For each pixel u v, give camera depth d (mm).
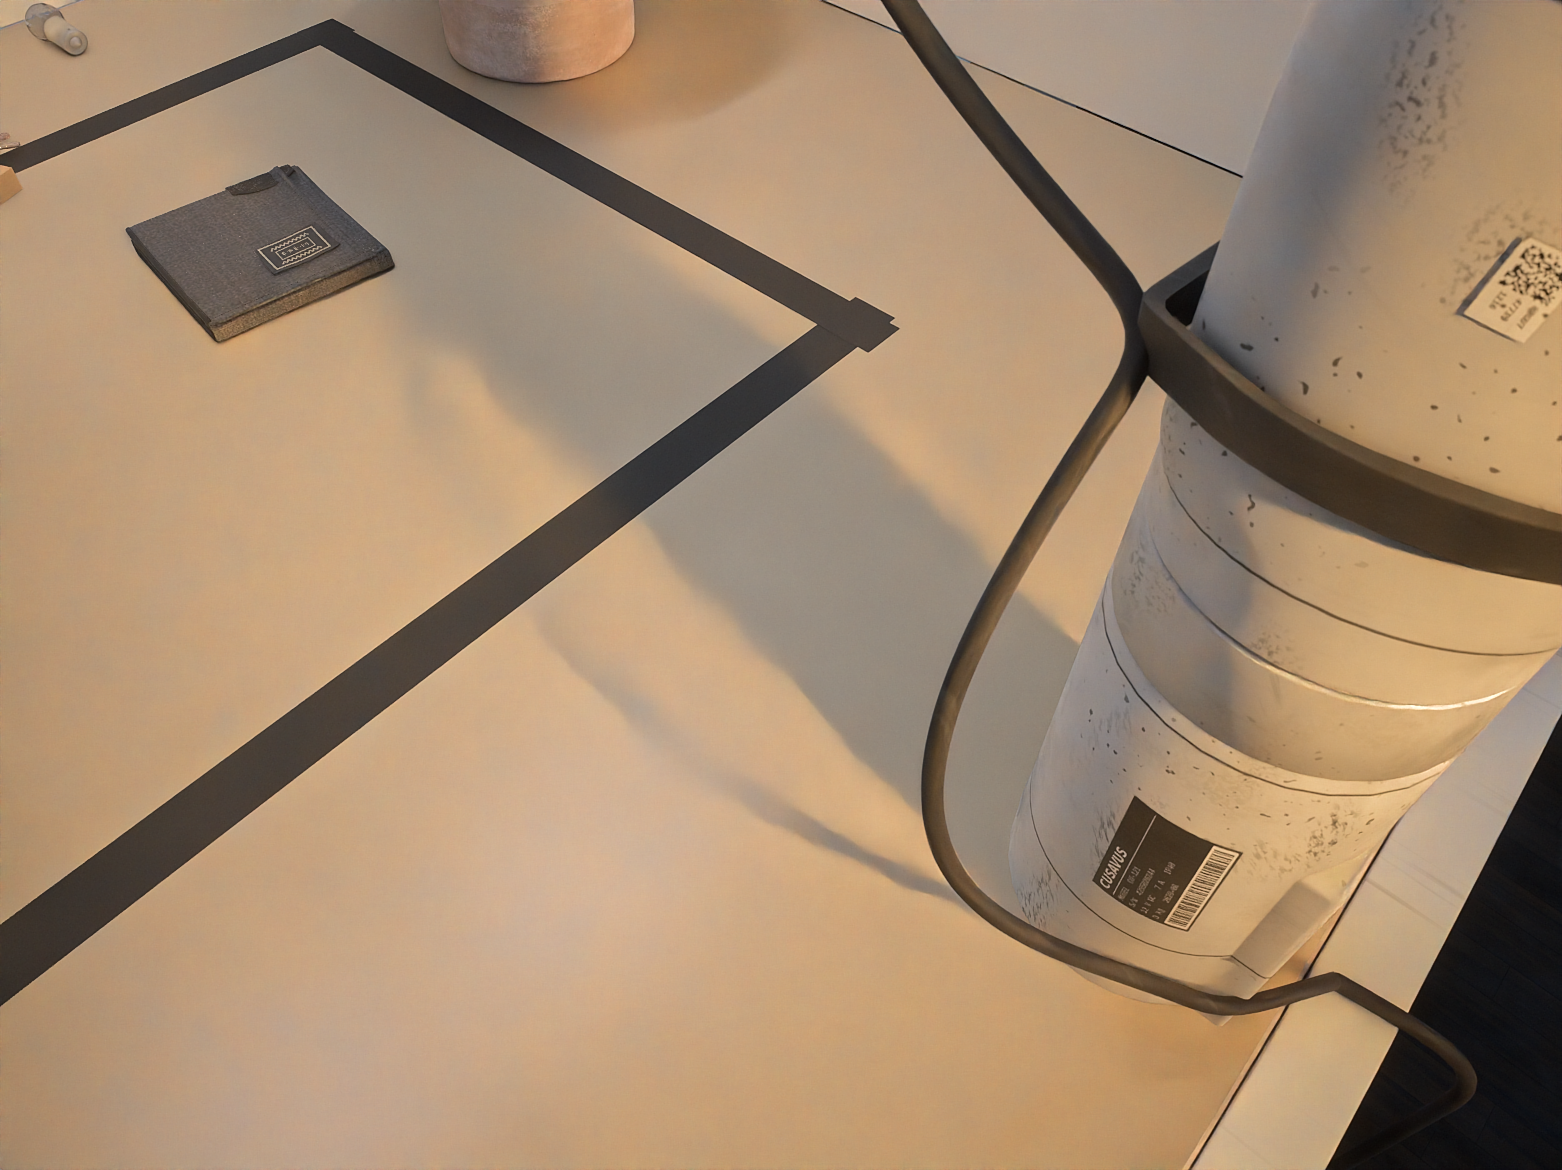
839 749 415
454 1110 334
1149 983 327
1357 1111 1111
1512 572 188
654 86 712
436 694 425
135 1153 324
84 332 550
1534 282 155
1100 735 294
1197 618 241
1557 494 177
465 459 502
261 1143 327
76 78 703
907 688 432
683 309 572
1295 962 369
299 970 359
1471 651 209
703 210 628
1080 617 456
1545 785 1348
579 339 556
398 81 708
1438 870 394
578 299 575
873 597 460
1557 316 157
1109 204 642
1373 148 157
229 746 409
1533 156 145
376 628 443
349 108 687
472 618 447
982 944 370
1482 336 164
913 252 608
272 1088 336
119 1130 328
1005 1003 358
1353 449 185
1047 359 555
